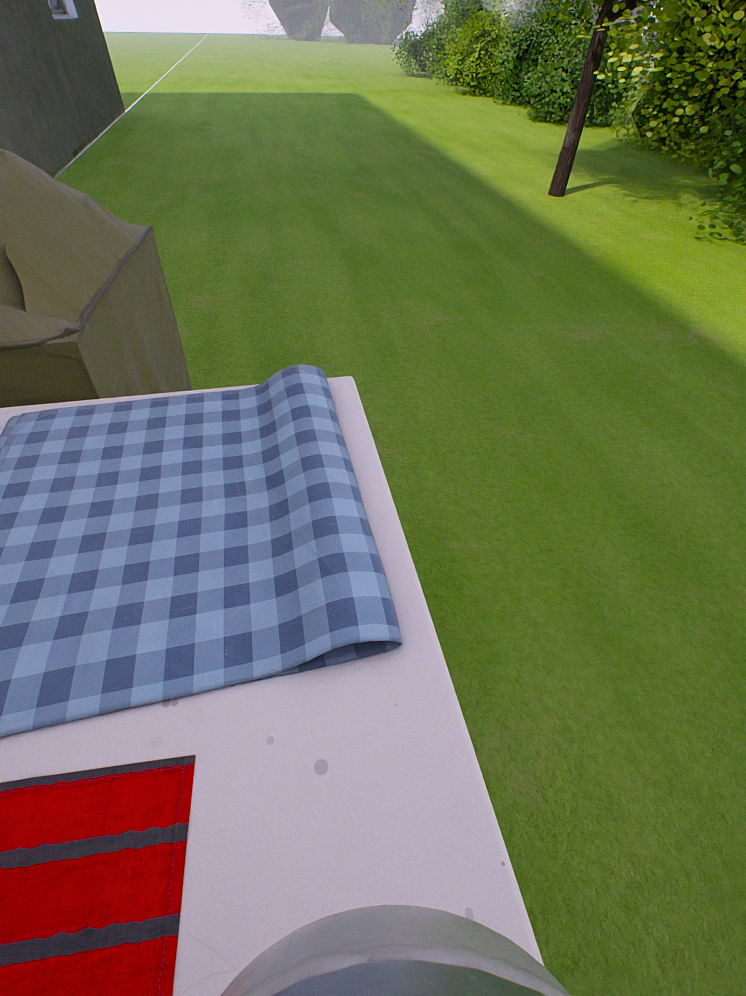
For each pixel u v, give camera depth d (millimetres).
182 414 645
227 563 476
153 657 406
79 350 687
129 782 344
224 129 6748
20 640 413
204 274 3043
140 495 540
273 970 77
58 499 532
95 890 302
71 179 4675
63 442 601
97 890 302
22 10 4470
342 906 299
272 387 665
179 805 335
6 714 372
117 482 555
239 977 83
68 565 471
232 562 477
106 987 272
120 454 589
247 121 7262
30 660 401
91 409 650
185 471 569
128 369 901
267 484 550
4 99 3922
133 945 284
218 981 275
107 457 585
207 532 503
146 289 1114
